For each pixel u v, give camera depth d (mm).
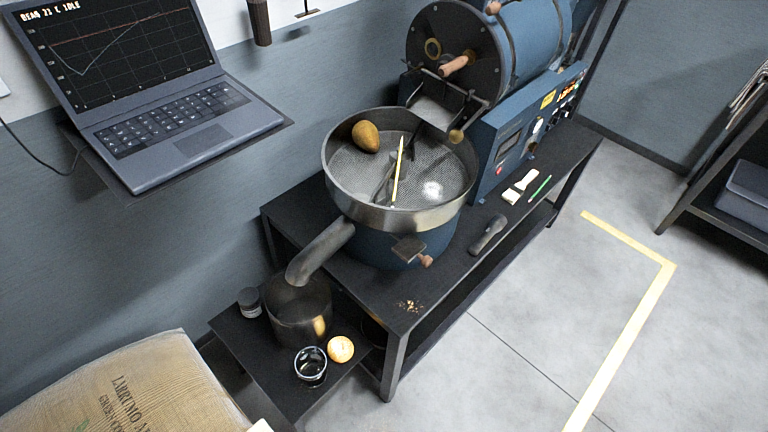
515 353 1623
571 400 1520
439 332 1509
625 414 1500
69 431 903
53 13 679
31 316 977
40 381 1102
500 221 1261
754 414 1531
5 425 922
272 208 1290
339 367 1162
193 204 1145
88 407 936
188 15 819
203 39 853
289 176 1377
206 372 1081
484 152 1196
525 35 1061
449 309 1567
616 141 2548
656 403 1534
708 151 2230
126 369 1019
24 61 703
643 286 1871
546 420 1469
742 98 1647
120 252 1059
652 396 1550
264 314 1251
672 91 2201
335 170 1147
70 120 797
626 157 2469
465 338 1650
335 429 1404
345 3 1140
